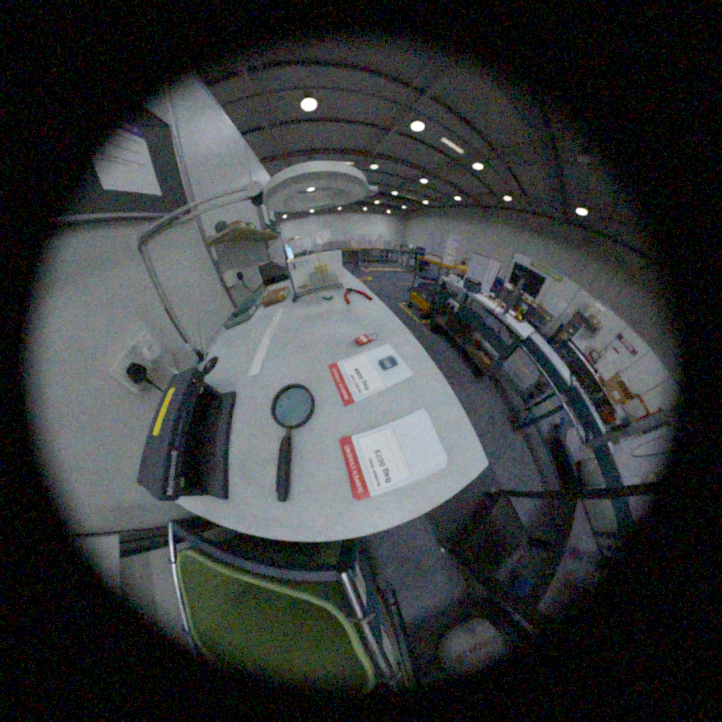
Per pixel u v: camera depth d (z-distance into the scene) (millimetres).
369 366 242
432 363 240
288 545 95
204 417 151
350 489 118
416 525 376
